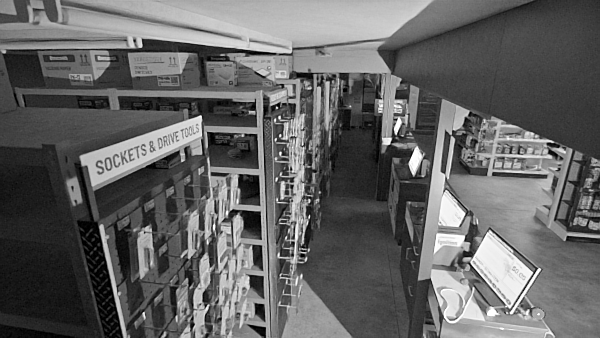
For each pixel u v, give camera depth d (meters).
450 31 1.906
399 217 4.554
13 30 1.855
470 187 6.875
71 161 0.792
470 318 2.051
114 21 0.832
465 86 1.581
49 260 1.233
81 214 0.830
